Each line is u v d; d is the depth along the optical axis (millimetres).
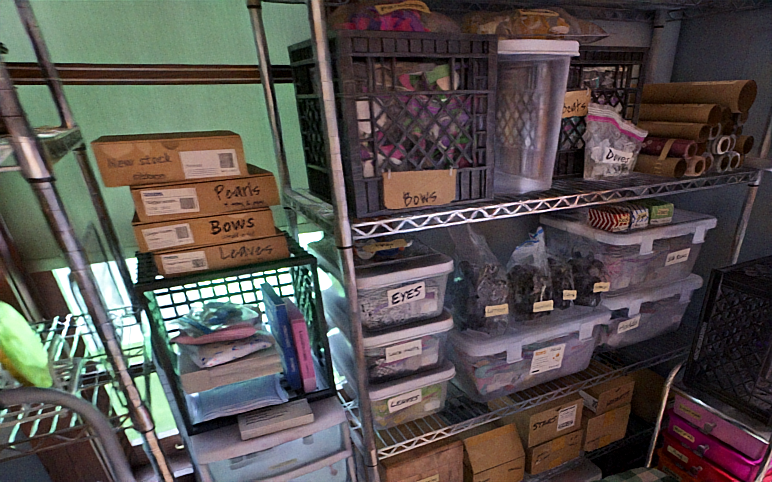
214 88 1103
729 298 1298
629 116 1340
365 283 966
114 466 740
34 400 672
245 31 1082
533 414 1355
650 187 1166
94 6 956
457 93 851
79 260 638
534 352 1266
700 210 1668
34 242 1072
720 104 1205
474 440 1359
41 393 674
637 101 1212
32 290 1120
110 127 1046
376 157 834
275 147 1135
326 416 1083
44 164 579
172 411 1286
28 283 1110
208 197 863
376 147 827
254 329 1019
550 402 1405
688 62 1569
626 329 1492
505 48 878
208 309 1043
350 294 927
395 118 825
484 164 963
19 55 938
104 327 686
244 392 1070
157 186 820
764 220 1495
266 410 1068
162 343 919
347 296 930
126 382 732
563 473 1732
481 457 1358
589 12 1373
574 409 1429
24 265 1078
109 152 776
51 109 991
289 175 1259
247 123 1162
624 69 1155
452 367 1184
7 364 697
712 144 1227
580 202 1692
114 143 773
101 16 966
